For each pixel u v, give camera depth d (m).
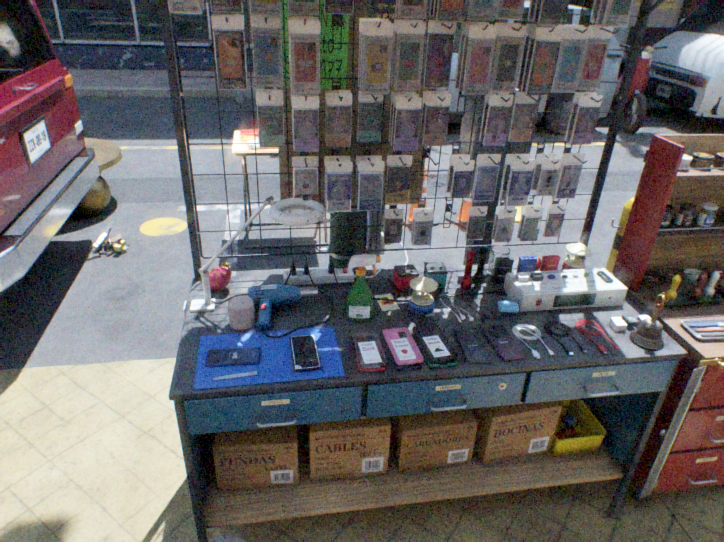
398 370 1.531
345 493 1.838
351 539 1.931
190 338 1.621
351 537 1.938
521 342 1.672
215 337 1.626
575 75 1.710
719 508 2.109
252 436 1.777
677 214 1.977
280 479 1.835
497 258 1.952
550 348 1.651
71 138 3.427
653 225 1.895
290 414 1.505
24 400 2.466
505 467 1.963
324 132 1.847
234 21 1.480
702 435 1.877
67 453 2.213
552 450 2.014
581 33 1.655
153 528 1.937
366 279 1.973
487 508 2.066
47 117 3.071
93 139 4.635
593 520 2.039
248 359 1.528
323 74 1.754
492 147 2.333
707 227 1.931
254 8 1.436
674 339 1.822
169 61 1.577
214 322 1.699
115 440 2.283
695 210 2.056
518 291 1.822
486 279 2.009
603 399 2.070
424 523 1.999
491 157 1.831
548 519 2.035
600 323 1.783
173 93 1.621
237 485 1.829
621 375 1.654
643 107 6.964
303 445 2.015
